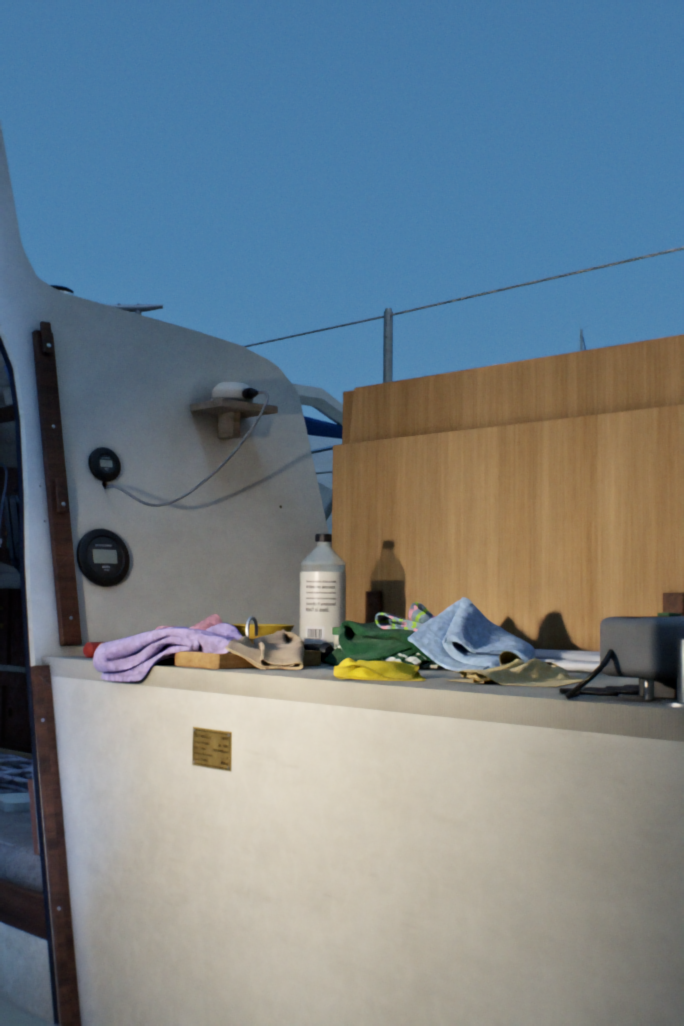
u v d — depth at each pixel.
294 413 3.028
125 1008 2.188
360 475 2.791
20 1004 2.525
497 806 1.609
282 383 3.027
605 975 1.479
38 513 2.522
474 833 1.634
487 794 1.621
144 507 2.687
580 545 2.351
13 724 3.998
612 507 2.303
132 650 2.192
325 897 1.833
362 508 2.781
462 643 2.124
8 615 4.032
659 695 1.578
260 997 1.928
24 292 2.630
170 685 2.135
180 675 2.116
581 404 2.429
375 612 2.719
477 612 2.218
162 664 2.224
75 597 2.511
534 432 2.442
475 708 1.643
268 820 1.934
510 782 1.595
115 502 2.644
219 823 2.021
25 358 2.592
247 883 1.963
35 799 2.402
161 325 2.838
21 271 2.638
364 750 1.789
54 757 2.382
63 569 2.509
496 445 2.510
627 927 1.460
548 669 1.903
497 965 1.597
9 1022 0.364
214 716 2.043
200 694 2.073
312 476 3.014
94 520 2.601
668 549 2.214
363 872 1.779
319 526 2.989
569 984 1.516
